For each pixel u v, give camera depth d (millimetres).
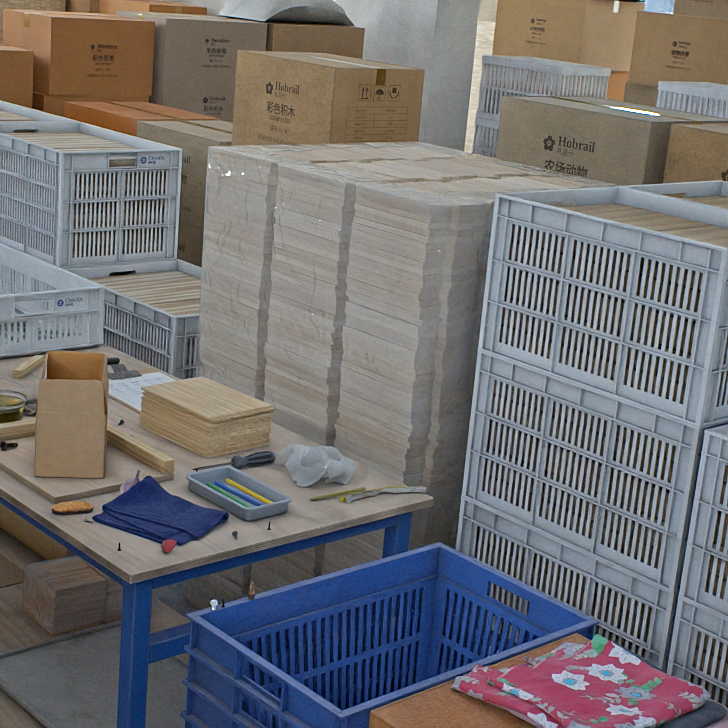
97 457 2878
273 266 3733
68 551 3826
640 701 2063
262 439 3212
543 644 2404
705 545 2782
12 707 3205
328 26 7904
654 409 2837
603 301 2923
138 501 2778
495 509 3201
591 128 4343
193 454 3123
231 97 7587
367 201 3442
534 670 2128
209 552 2626
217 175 3875
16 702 3228
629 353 2888
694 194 3562
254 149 3907
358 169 3711
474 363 3528
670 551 2860
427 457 3492
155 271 5019
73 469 2877
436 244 3322
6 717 3163
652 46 8615
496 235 3108
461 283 3371
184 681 2413
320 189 3555
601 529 2988
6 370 3595
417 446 3456
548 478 3082
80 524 2698
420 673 2774
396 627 2726
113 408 3380
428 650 2781
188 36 7314
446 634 2749
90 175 4791
